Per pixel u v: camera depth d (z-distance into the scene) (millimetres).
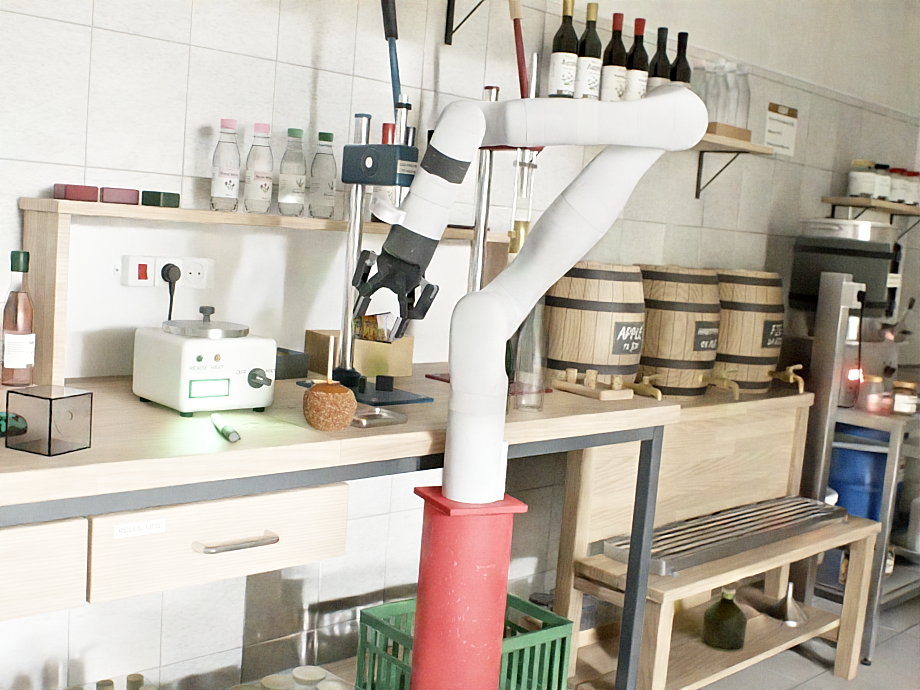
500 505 1681
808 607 3165
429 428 1755
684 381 2818
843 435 3774
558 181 2869
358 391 1991
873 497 3793
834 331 3178
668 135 1544
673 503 2771
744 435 2974
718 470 2903
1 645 1965
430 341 2568
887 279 3354
